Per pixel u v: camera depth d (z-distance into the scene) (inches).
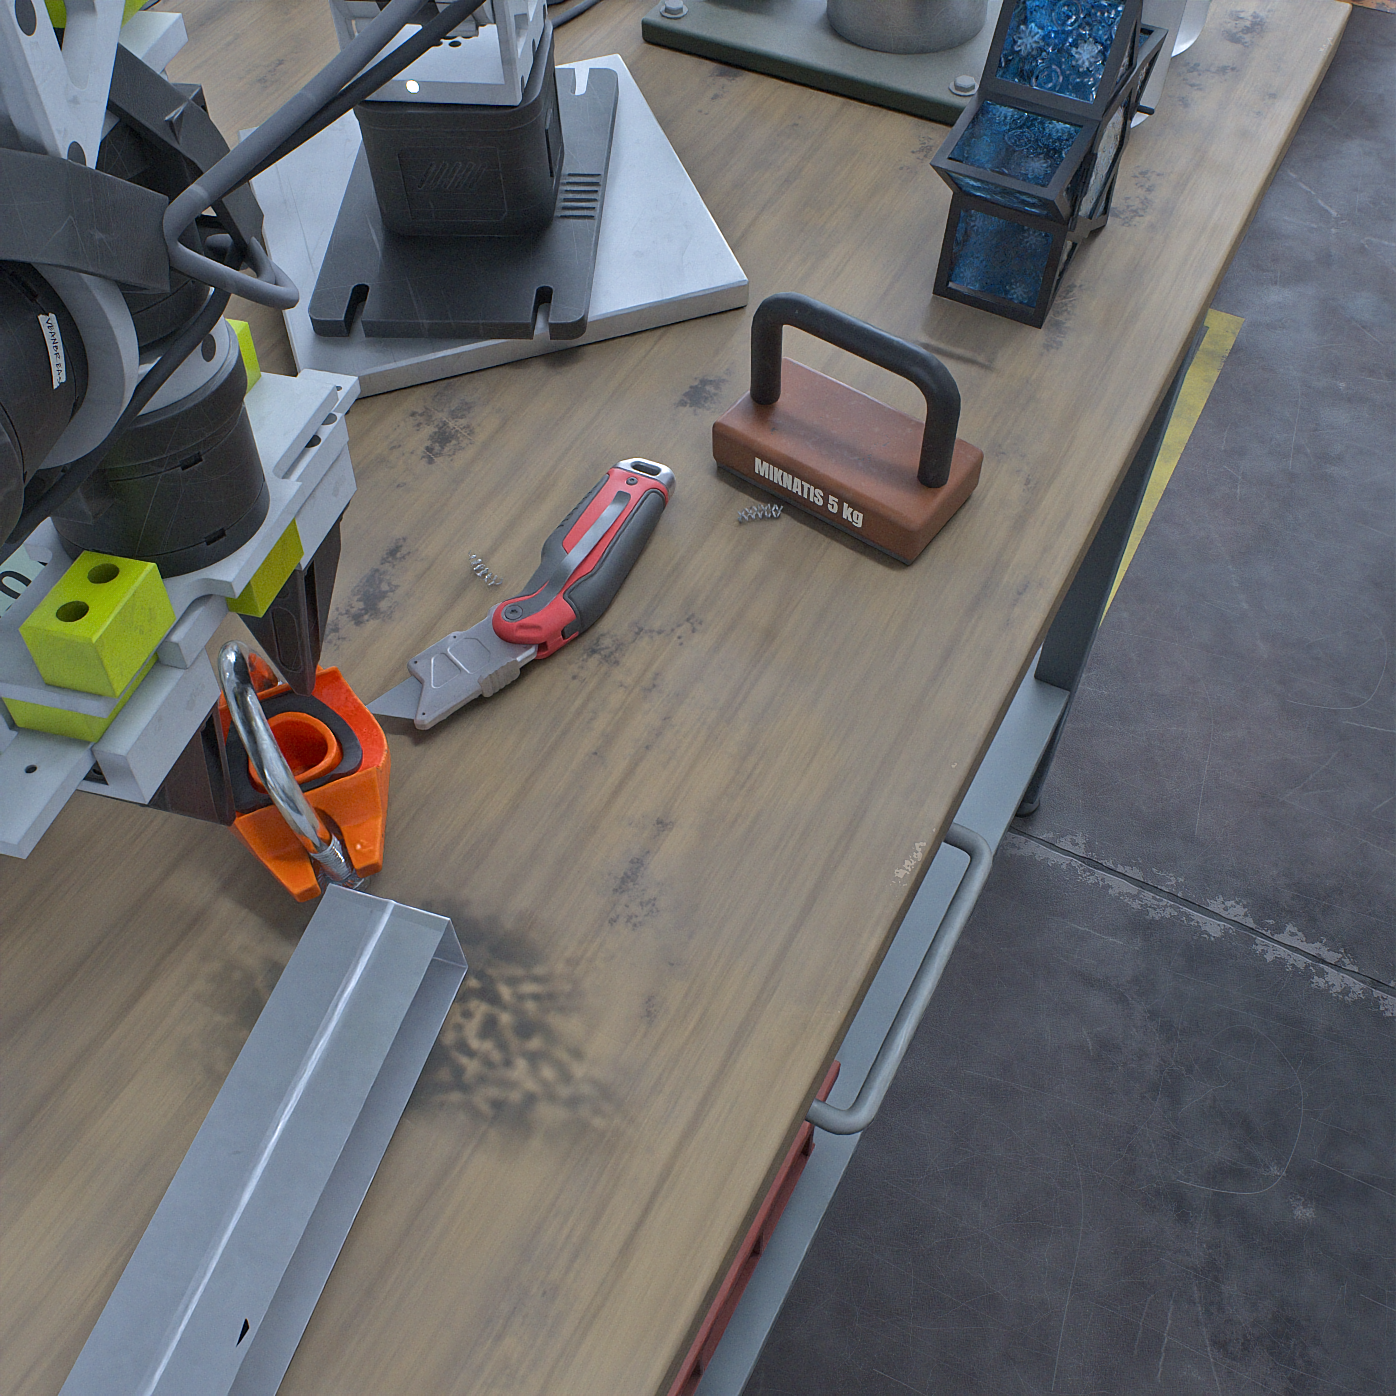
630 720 20.84
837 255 27.17
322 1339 15.91
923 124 29.70
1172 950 55.90
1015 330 25.78
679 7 31.28
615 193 27.46
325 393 16.82
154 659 14.75
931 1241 49.57
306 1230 16.52
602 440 24.32
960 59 30.13
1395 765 60.76
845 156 29.08
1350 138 87.90
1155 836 58.95
